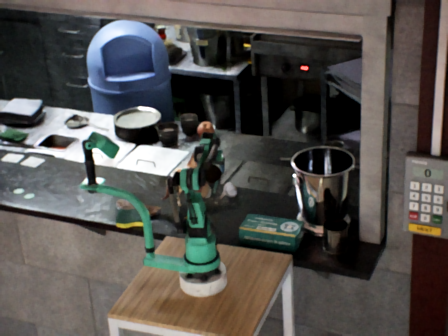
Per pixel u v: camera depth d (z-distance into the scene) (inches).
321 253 116.04
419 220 111.24
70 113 173.93
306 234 120.21
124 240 136.59
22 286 150.45
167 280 109.88
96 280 142.98
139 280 110.23
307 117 216.73
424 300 118.29
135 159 154.67
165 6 114.39
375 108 108.50
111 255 139.12
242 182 145.38
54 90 241.75
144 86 195.50
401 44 104.85
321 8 105.44
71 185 135.93
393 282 120.40
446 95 104.19
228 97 223.37
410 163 108.16
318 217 118.60
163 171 150.24
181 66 220.43
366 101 108.55
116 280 141.16
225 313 103.48
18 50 240.40
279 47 203.08
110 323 105.24
